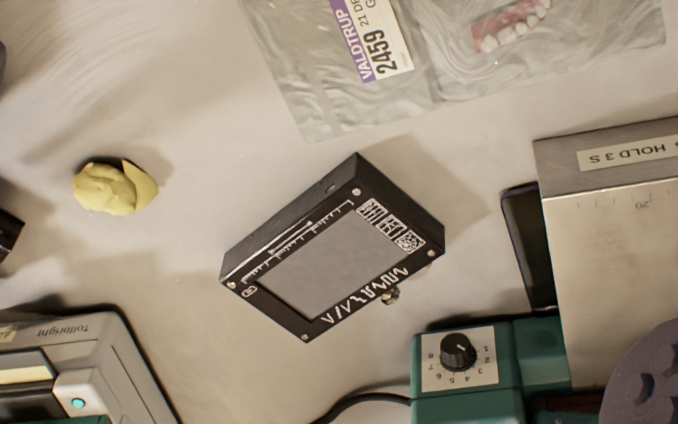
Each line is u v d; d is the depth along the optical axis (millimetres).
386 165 585
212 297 674
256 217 621
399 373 713
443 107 553
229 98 561
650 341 80
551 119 554
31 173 610
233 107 565
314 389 733
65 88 564
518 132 562
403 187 595
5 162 606
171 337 705
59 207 628
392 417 749
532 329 643
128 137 585
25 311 698
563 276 555
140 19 530
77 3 526
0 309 699
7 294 687
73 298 685
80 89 564
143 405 694
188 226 630
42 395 627
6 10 532
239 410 757
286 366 717
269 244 597
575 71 532
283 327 646
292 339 697
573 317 577
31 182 615
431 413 607
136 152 592
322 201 572
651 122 547
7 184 618
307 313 639
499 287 647
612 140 543
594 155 536
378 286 614
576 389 620
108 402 639
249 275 616
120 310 690
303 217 580
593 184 517
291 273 615
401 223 577
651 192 510
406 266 600
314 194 587
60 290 680
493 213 604
